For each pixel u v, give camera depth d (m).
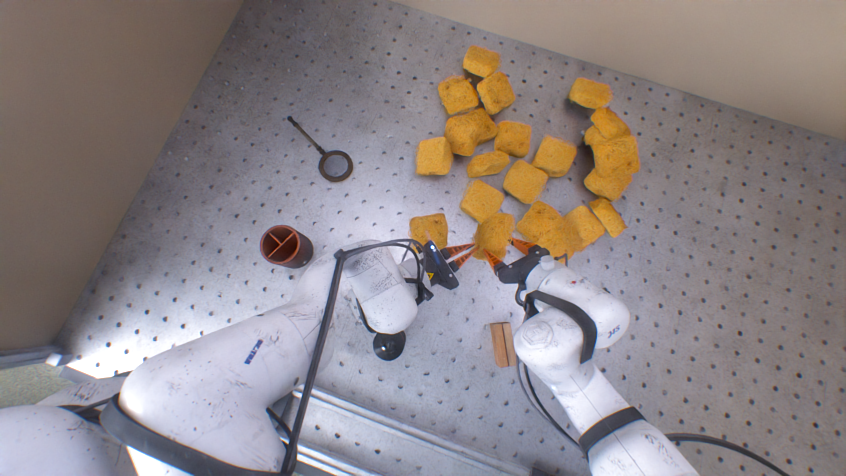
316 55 0.955
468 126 0.828
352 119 0.915
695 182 0.886
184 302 0.813
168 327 0.801
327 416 0.764
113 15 0.681
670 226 0.861
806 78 0.792
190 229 0.849
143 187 0.871
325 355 0.328
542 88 0.939
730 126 0.920
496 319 0.811
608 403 0.416
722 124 0.921
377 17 0.982
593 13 0.819
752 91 0.869
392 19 0.981
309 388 0.286
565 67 0.953
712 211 0.870
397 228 0.854
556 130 0.913
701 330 0.809
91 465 0.238
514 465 0.727
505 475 0.716
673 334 0.807
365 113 0.919
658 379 0.786
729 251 0.849
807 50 0.736
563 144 0.861
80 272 0.795
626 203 0.873
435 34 0.972
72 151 0.693
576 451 0.754
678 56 0.848
